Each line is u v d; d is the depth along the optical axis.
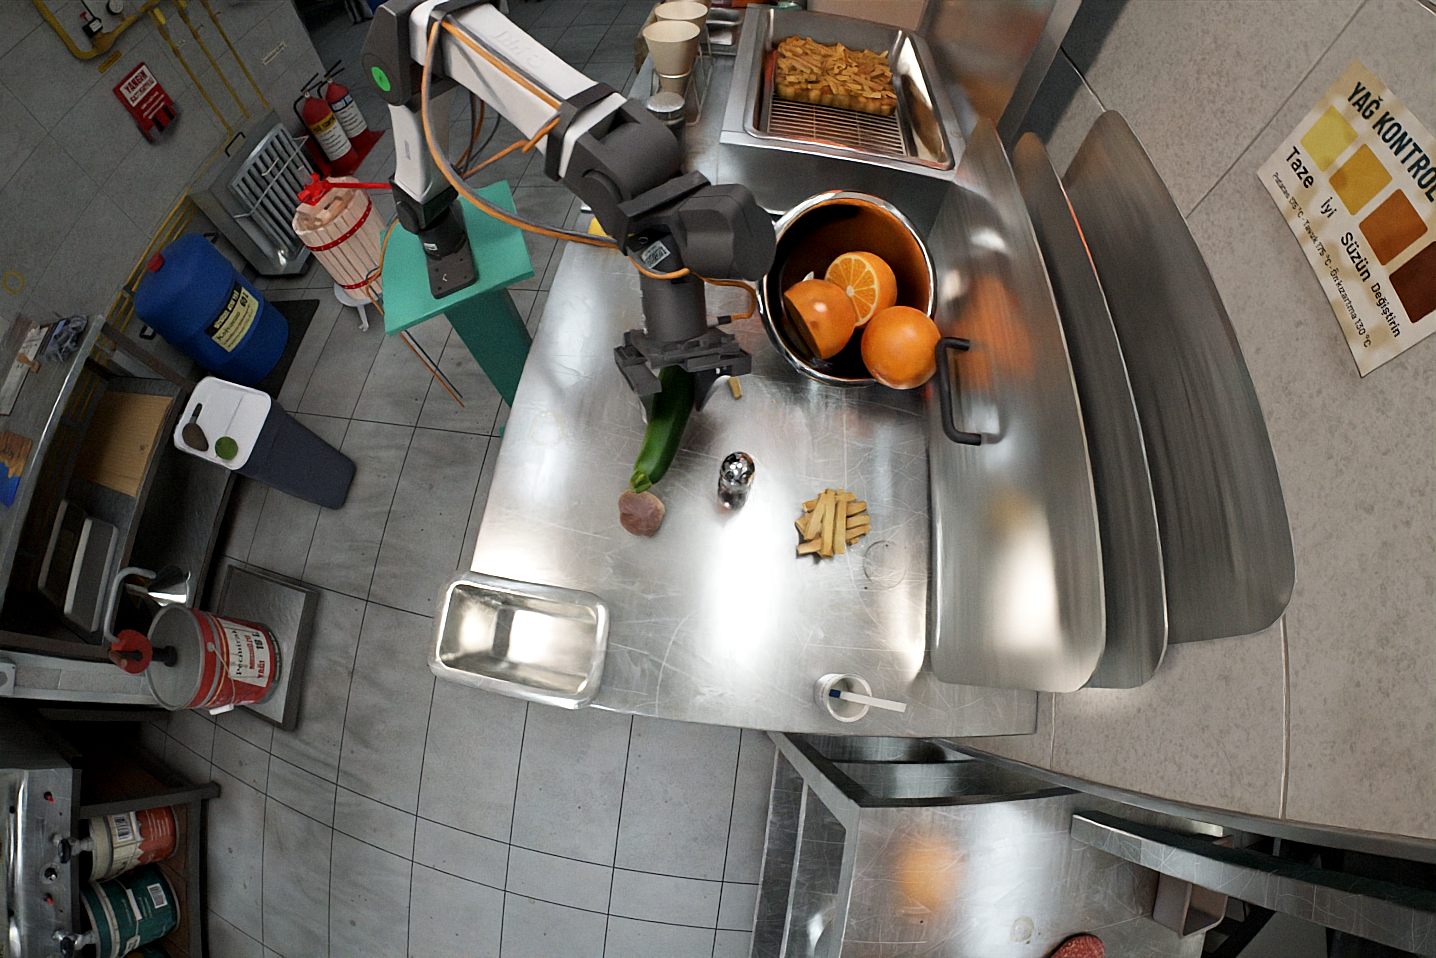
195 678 0.871
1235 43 0.221
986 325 0.441
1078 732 0.424
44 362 0.691
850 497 0.562
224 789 1.071
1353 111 0.134
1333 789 0.140
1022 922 0.384
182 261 1.124
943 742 0.706
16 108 0.478
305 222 1.283
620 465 0.592
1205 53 0.259
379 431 1.551
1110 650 0.291
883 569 0.555
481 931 1.016
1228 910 0.546
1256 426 0.225
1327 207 0.178
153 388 1.083
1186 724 0.289
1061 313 0.394
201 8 0.993
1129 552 0.289
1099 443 0.334
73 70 0.614
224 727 1.150
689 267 0.374
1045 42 0.396
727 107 0.653
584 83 0.310
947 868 0.416
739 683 0.508
